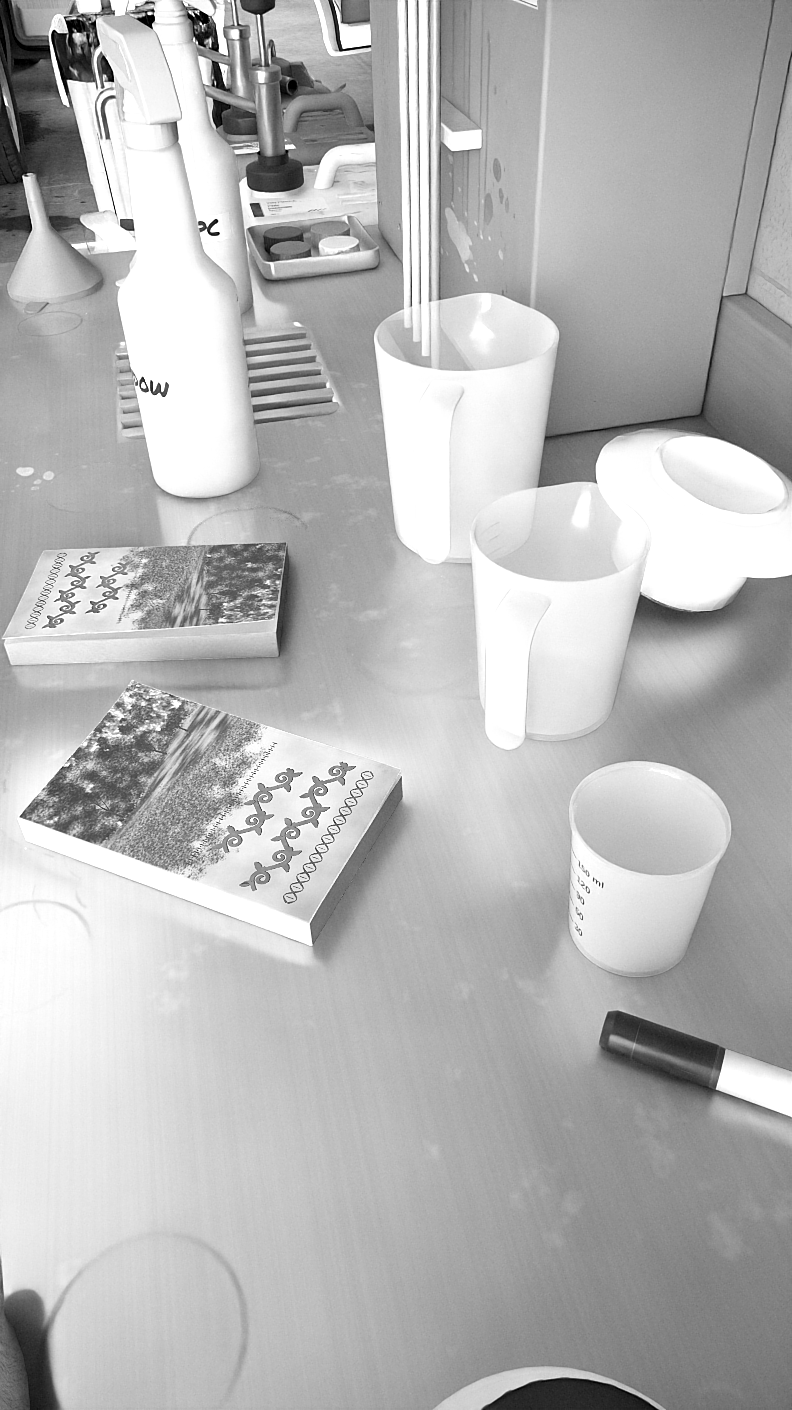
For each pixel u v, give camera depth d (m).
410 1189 0.415
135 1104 0.445
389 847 0.547
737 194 0.783
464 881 0.529
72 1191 0.419
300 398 0.954
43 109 5.821
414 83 0.886
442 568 0.740
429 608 0.704
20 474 0.862
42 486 0.846
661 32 0.702
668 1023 0.465
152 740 0.581
